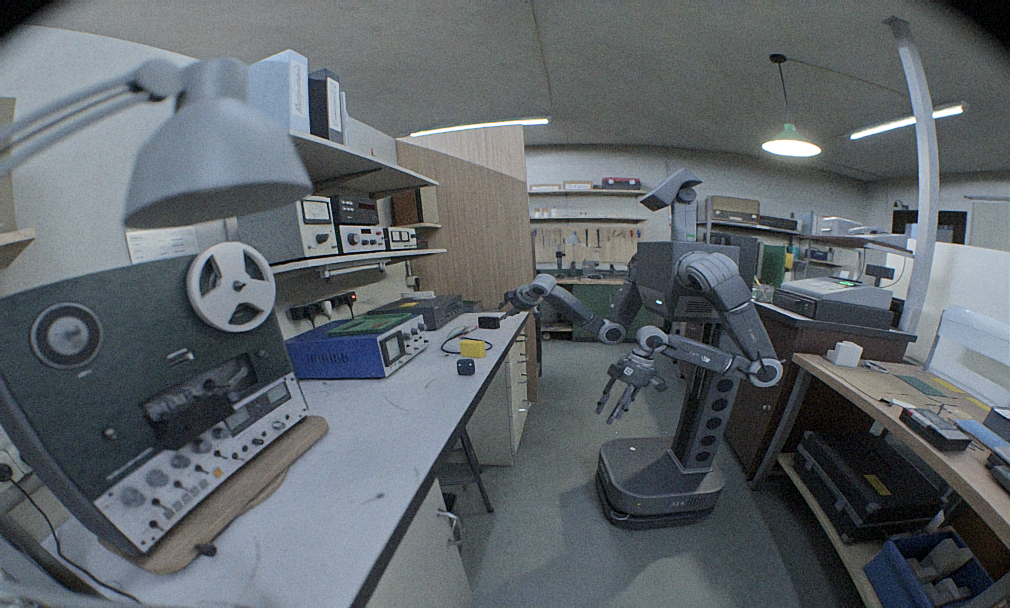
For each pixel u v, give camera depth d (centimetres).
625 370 88.8
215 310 44.3
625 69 125.3
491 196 172.4
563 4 63.7
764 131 187.8
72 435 26.1
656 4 55.2
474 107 195.9
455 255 197.0
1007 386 61.7
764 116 157.4
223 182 15.1
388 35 84.4
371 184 127.7
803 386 114.0
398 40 90.5
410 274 202.0
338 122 70.3
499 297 209.3
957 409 64.3
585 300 351.6
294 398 67.0
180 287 38.7
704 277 71.3
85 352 26.8
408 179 127.4
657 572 114.1
